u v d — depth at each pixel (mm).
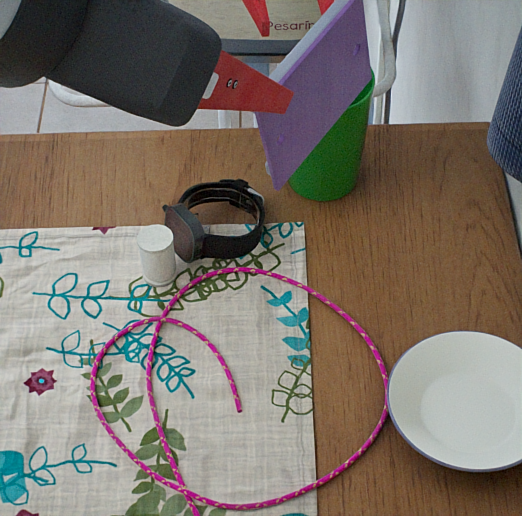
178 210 813
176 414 745
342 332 788
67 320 800
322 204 871
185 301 809
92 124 2207
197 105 405
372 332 788
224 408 747
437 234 847
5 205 879
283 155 573
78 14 376
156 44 386
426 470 714
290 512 695
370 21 2052
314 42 549
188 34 387
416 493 703
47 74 389
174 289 816
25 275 829
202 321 796
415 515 693
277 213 866
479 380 749
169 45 387
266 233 850
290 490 705
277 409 746
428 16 1308
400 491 705
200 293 813
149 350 777
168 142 922
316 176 849
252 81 486
